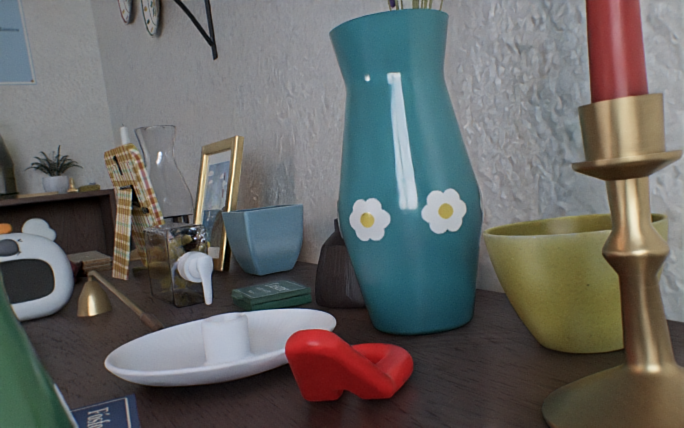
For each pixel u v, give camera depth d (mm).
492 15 579
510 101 572
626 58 267
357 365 300
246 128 1210
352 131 465
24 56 2539
